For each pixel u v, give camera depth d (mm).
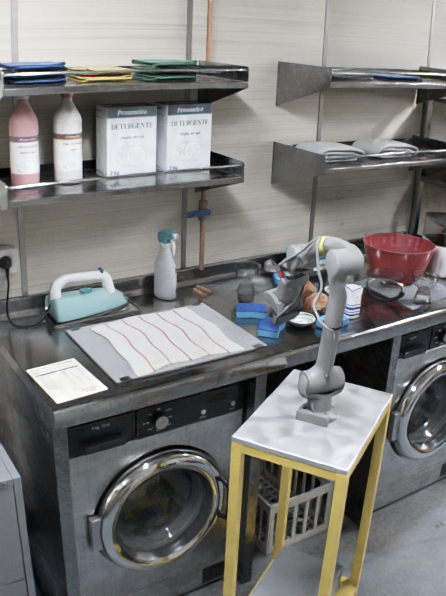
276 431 1802
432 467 2949
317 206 2871
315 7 2545
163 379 1933
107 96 2229
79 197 1967
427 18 2869
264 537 2667
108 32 2156
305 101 2664
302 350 2151
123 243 2441
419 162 2677
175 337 2166
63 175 2043
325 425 1825
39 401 1840
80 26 2101
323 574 1781
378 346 2488
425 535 2691
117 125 2092
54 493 1887
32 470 2055
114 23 2157
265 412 1888
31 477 2084
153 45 2254
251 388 2150
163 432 2056
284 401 1947
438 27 2920
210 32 2303
